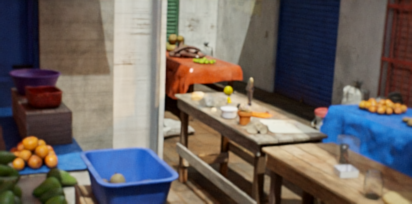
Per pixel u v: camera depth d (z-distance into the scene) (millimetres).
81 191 1946
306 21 8559
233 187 4005
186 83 7082
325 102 8210
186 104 4771
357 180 3034
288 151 3514
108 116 4827
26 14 4456
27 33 4488
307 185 3140
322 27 8207
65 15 4517
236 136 3927
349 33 7492
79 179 2836
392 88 6999
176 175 1759
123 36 4738
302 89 8746
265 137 3700
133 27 4756
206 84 8289
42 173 2926
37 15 4462
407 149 4383
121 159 2002
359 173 3152
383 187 2943
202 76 7155
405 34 6757
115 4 4657
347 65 7558
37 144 2981
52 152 3044
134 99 4888
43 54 4511
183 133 4959
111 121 4846
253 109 4515
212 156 5094
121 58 4769
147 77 4894
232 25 10665
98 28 4642
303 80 8700
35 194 2559
